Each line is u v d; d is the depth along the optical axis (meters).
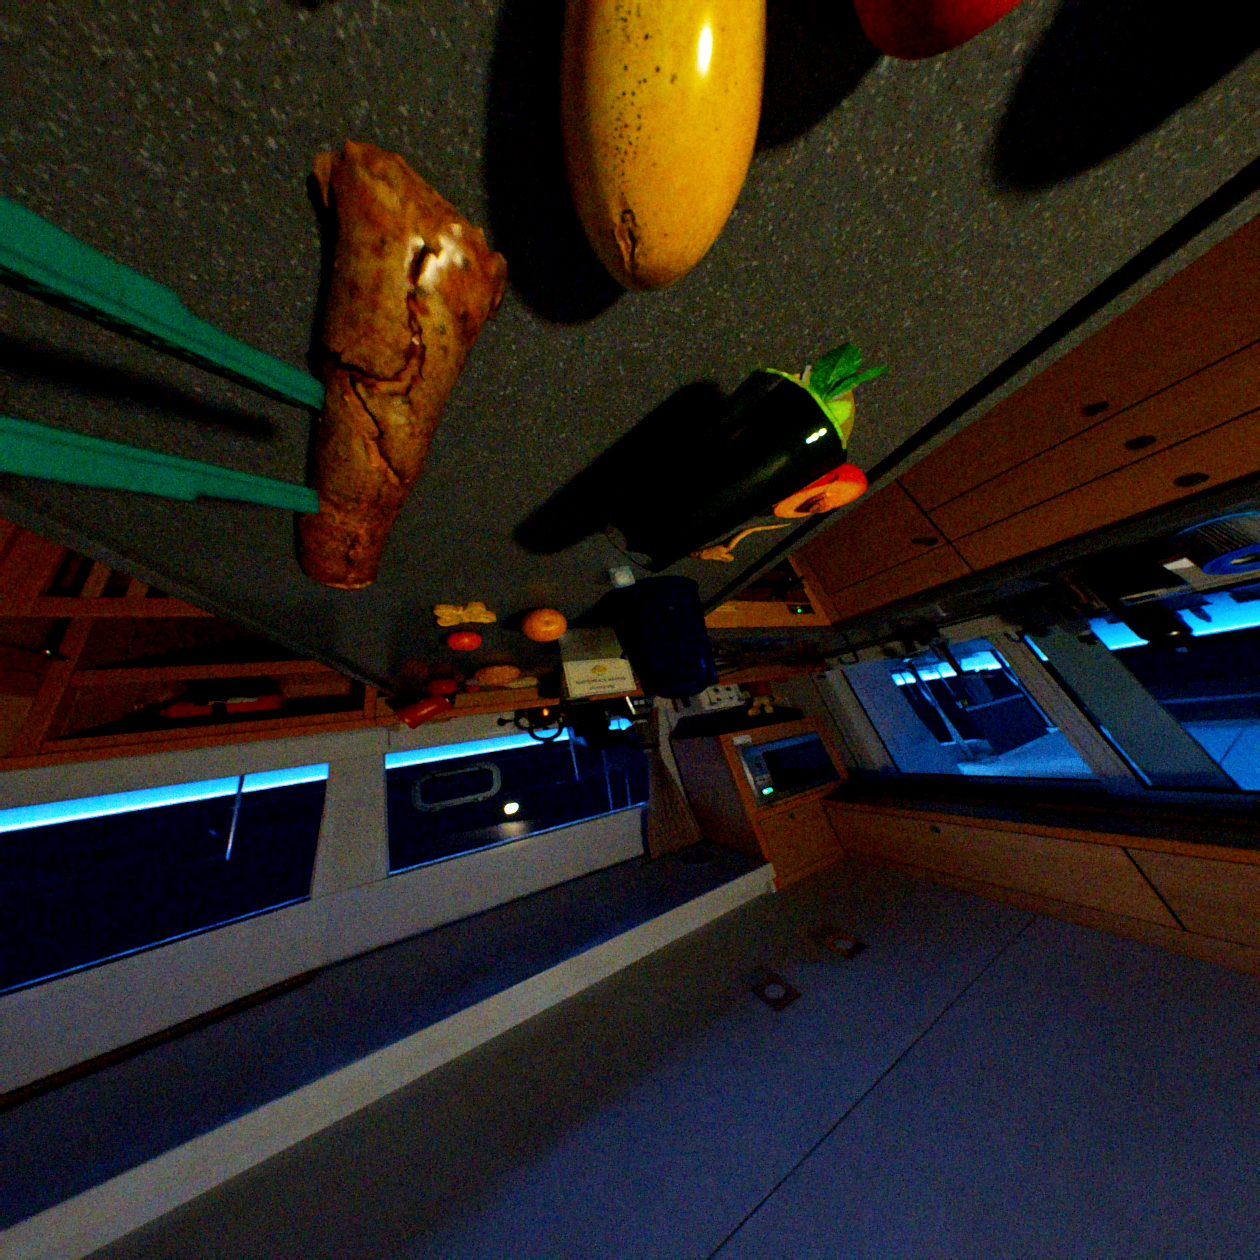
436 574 0.381
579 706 1.486
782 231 0.150
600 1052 0.721
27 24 0.088
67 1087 0.732
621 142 0.095
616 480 0.282
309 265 0.137
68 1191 0.527
